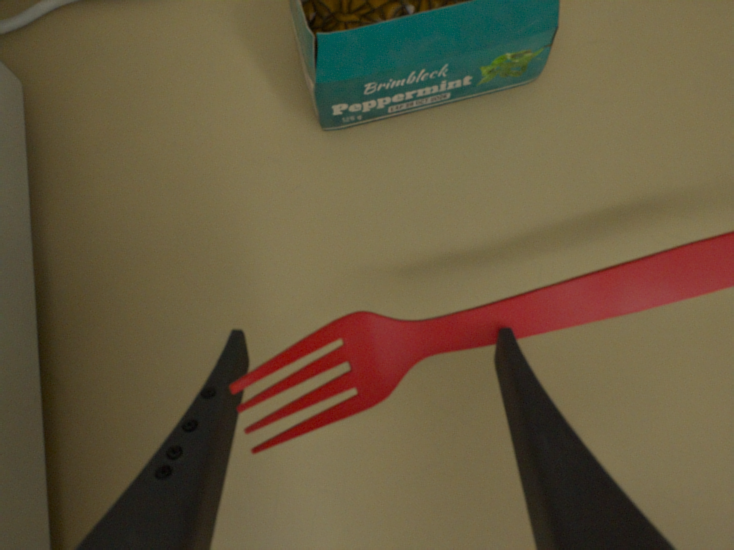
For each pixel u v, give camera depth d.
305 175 0.354
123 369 0.324
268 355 0.326
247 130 0.362
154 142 0.360
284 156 0.358
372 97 0.335
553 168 0.355
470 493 0.306
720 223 0.345
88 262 0.340
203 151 0.359
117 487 0.308
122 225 0.346
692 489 0.306
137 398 0.320
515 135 0.360
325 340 0.164
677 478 0.308
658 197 0.349
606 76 0.371
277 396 0.320
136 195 0.351
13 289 0.299
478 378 0.322
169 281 0.337
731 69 0.372
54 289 0.336
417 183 0.352
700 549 0.299
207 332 0.329
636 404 0.318
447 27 0.300
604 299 0.170
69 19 0.384
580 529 0.117
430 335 0.174
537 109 0.365
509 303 0.170
